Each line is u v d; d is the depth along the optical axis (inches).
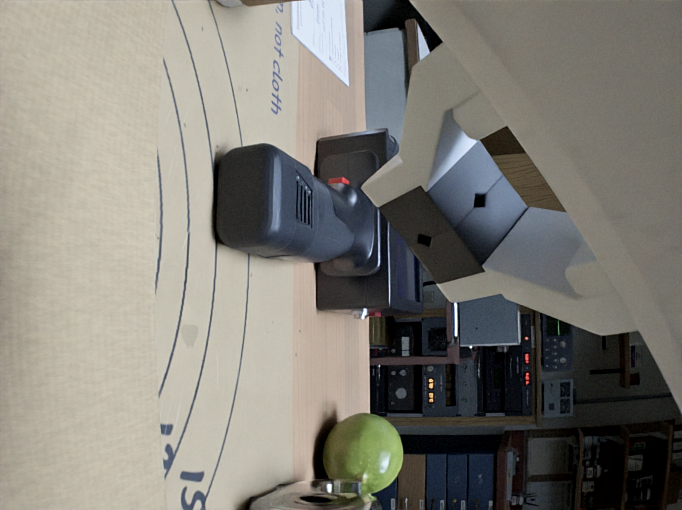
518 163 79.90
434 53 2.87
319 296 17.49
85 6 7.87
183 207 11.00
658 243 2.28
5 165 6.51
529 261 3.73
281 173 11.76
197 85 11.59
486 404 105.65
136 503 8.58
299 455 15.61
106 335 8.41
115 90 8.77
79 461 7.47
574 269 3.19
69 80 7.68
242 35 13.61
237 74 13.34
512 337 63.32
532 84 2.24
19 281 6.74
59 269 7.51
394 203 4.08
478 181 4.01
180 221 10.88
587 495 114.83
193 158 11.41
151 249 9.68
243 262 13.28
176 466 10.10
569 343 102.37
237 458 12.32
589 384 119.70
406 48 68.67
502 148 105.14
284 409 14.89
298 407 15.79
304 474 15.84
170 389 10.20
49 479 6.80
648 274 2.42
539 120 2.34
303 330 16.50
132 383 8.91
